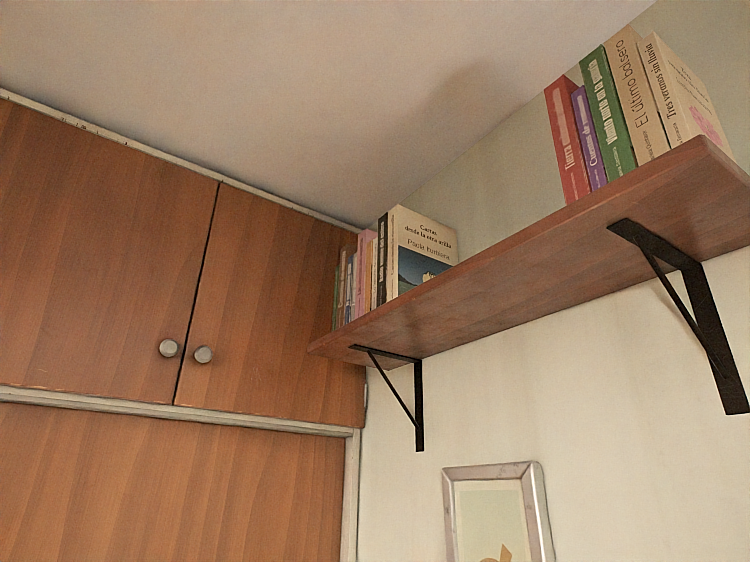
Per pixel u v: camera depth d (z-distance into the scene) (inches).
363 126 36.35
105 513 28.76
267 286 38.77
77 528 27.77
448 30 29.01
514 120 34.59
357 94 33.57
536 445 25.78
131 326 31.64
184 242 35.94
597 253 20.70
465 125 36.06
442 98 33.75
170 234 35.52
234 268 37.61
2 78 33.11
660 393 21.29
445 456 31.21
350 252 38.23
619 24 28.52
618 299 24.13
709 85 23.31
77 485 28.46
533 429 26.21
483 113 34.95
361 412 39.73
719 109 22.59
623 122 19.65
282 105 34.63
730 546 17.90
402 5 27.64
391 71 31.77
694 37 24.67
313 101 34.23
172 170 37.52
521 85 32.62
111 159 34.96
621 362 23.13
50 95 34.35
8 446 27.29
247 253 38.79
